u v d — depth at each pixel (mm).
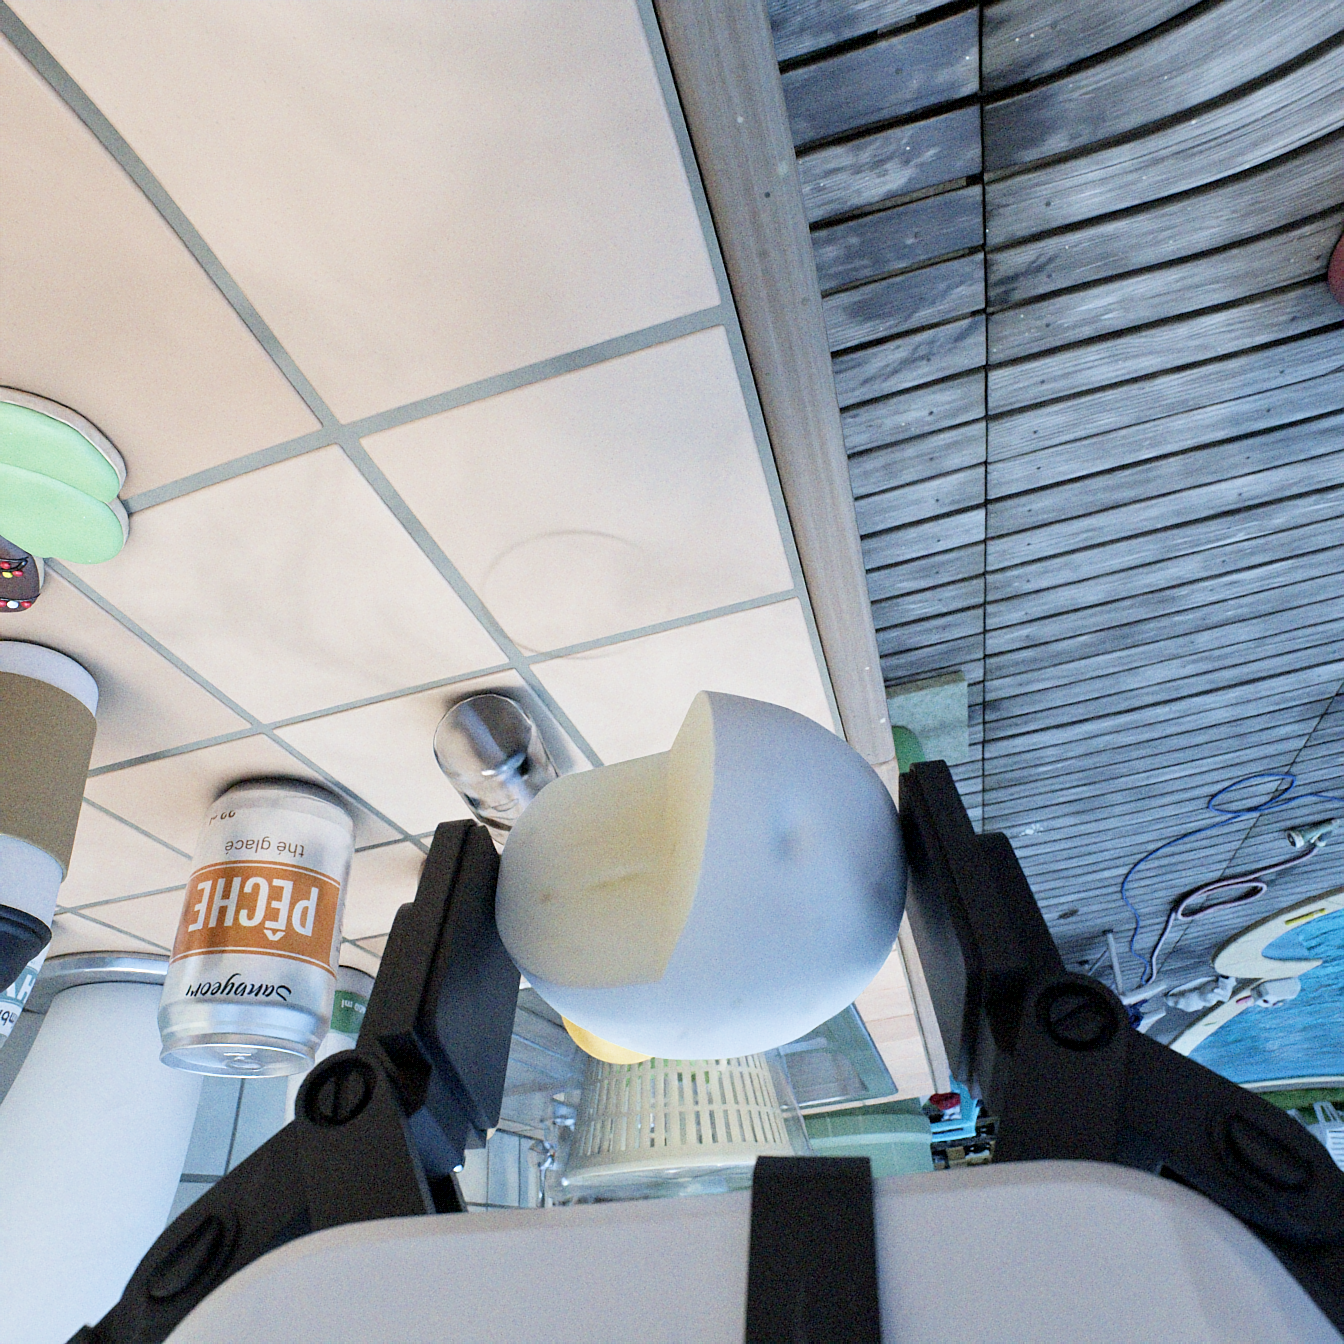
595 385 227
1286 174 1096
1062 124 1015
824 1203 71
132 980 533
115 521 237
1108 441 1442
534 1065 883
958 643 1877
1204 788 2634
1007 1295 64
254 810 352
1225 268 1191
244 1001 308
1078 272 1180
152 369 209
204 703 323
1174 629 1913
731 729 119
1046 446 1439
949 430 1397
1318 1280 83
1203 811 2783
